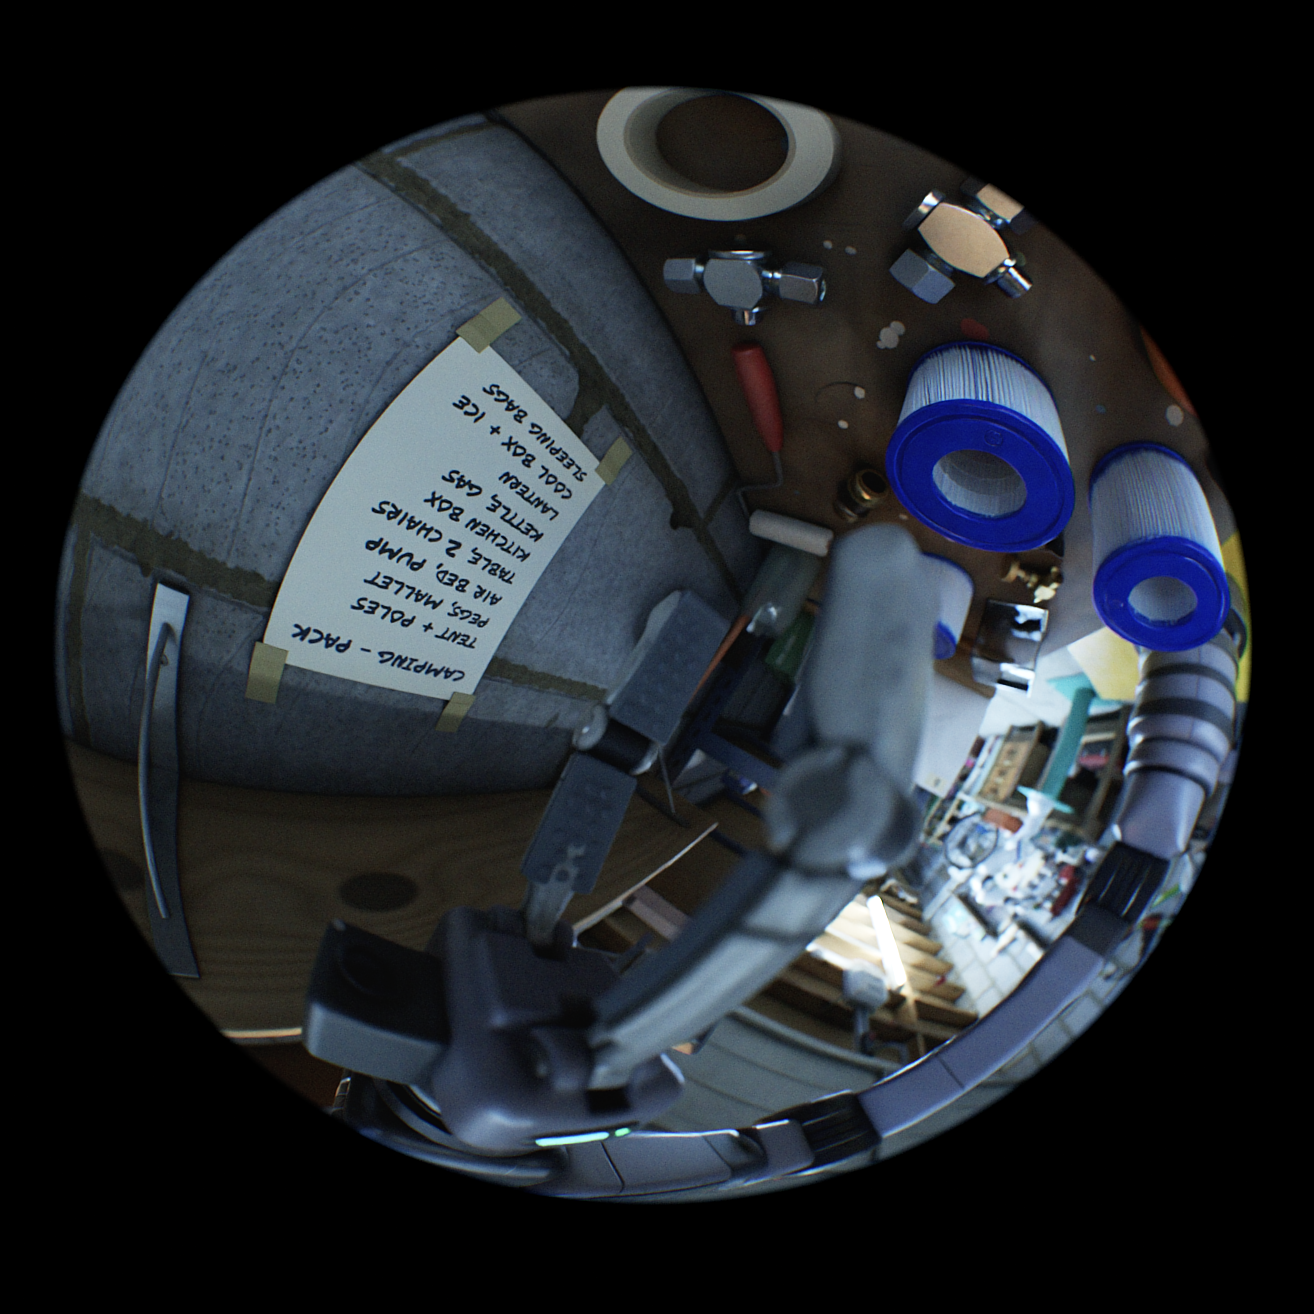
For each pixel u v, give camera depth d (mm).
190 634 64
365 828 156
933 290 53
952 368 83
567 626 283
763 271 91
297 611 114
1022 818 1385
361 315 63
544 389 163
